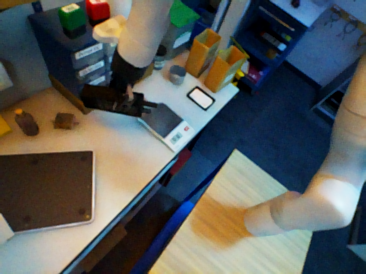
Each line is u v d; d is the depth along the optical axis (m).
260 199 0.726
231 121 2.078
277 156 2.019
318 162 2.135
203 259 0.581
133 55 0.392
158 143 0.718
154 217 1.430
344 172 0.415
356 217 1.901
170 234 1.266
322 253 1.647
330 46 2.432
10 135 0.596
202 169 1.719
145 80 0.845
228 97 0.933
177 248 0.576
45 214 0.507
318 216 0.426
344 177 0.424
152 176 0.654
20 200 0.508
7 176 0.525
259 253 0.632
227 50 0.851
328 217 0.409
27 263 0.471
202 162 1.752
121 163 0.647
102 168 0.623
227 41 1.997
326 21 2.318
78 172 0.574
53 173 0.556
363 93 0.285
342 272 1.615
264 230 0.594
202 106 0.843
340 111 0.328
